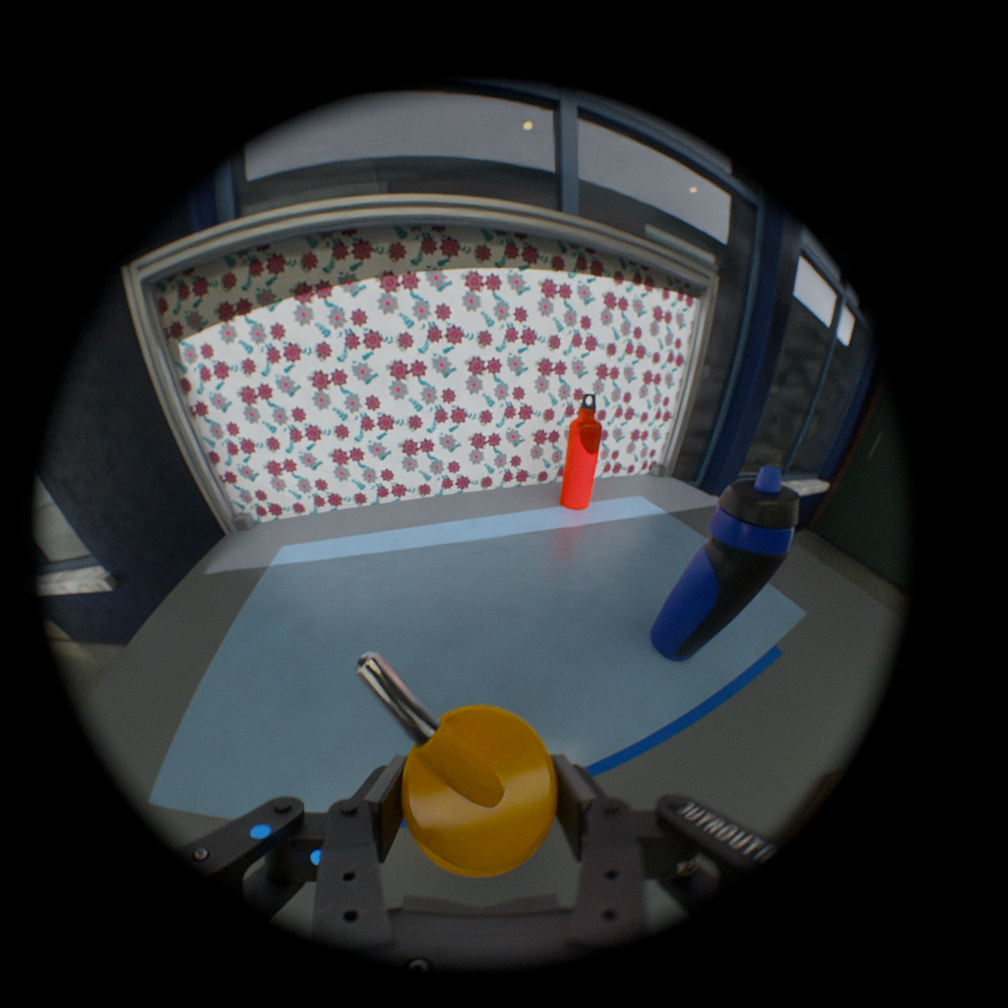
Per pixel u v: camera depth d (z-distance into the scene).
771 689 0.180
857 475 1.189
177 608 0.302
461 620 0.311
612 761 0.166
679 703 0.197
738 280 0.580
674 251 0.530
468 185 0.402
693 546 0.418
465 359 0.482
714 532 0.173
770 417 0.983
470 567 0.400
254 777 0.144
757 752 0.137
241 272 0.282
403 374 0.472
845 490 1.316
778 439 1.090
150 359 0.274
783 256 0.435
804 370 0.838
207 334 0.318
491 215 0.308
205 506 0.622
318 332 0.387
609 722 0.195
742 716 0.169
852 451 1.200
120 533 0.566
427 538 0.475
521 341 0.482
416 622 0.309
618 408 0.618
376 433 0.525
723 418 0.905
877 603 0.214
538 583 0.363
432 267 0.370
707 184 0.381
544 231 0.343
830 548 1.424
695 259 0.543
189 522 0.632
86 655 0.720
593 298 0.450
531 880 0.101
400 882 0.100
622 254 0.387
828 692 0.150
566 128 0.303
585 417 0.462
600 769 0.163
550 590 0.350
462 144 0.333
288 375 0.412
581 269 0.411
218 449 0.440
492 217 0.310
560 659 0.258
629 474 0.756
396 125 0.280
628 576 0.364
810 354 0.783
